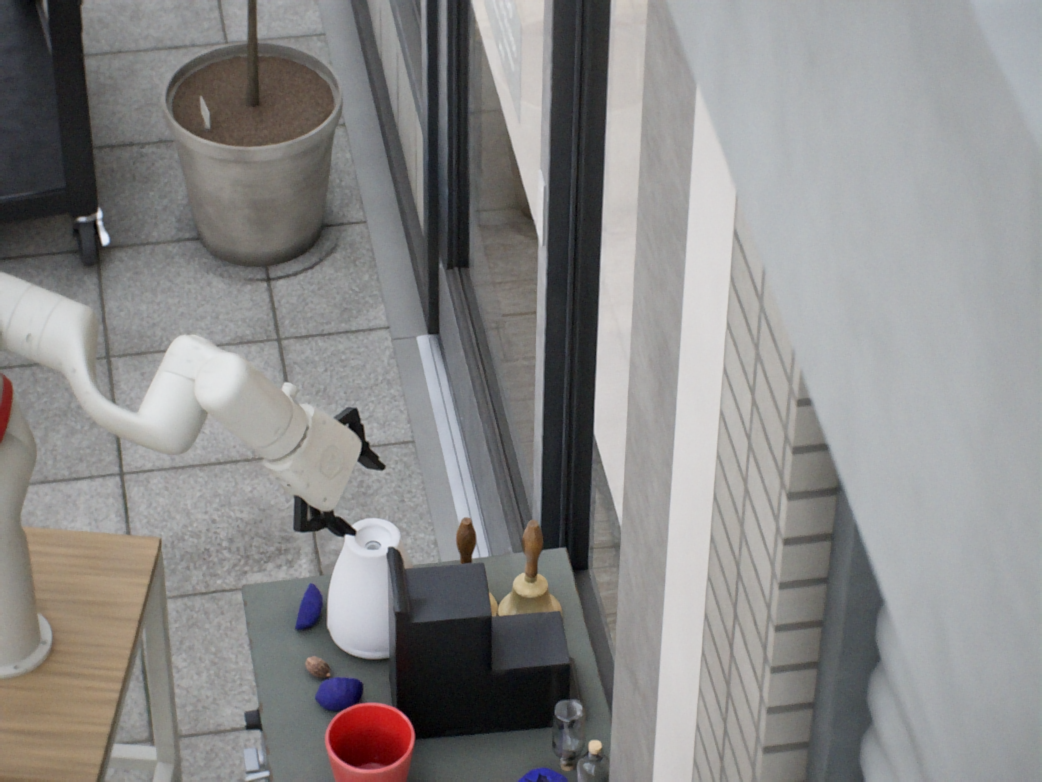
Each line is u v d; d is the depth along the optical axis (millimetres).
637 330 3054
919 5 1375
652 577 3116
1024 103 1247
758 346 2515
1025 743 1332
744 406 2593
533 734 3791
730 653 2762
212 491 5144
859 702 2570
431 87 5090
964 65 1316
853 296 1546
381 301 5514
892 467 1505
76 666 4074
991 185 1296
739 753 2769
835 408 1608
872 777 2578
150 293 5522
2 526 3888
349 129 5887
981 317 1330
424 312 5464
